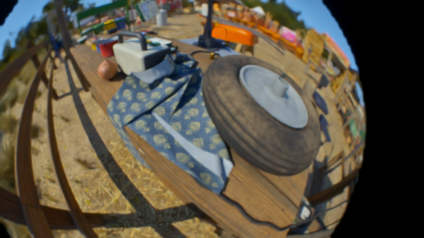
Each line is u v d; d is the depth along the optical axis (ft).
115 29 3.172
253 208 0.592
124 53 1.095
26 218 0.365
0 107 5.592
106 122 4.593
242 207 0.612
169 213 2.814
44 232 0.498
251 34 4.083
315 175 2.506
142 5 1.494
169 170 0.796
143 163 1.585
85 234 1.285
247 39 4.281
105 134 4.275
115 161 3.692
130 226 2.543
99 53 2.087
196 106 1.088
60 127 4.488
